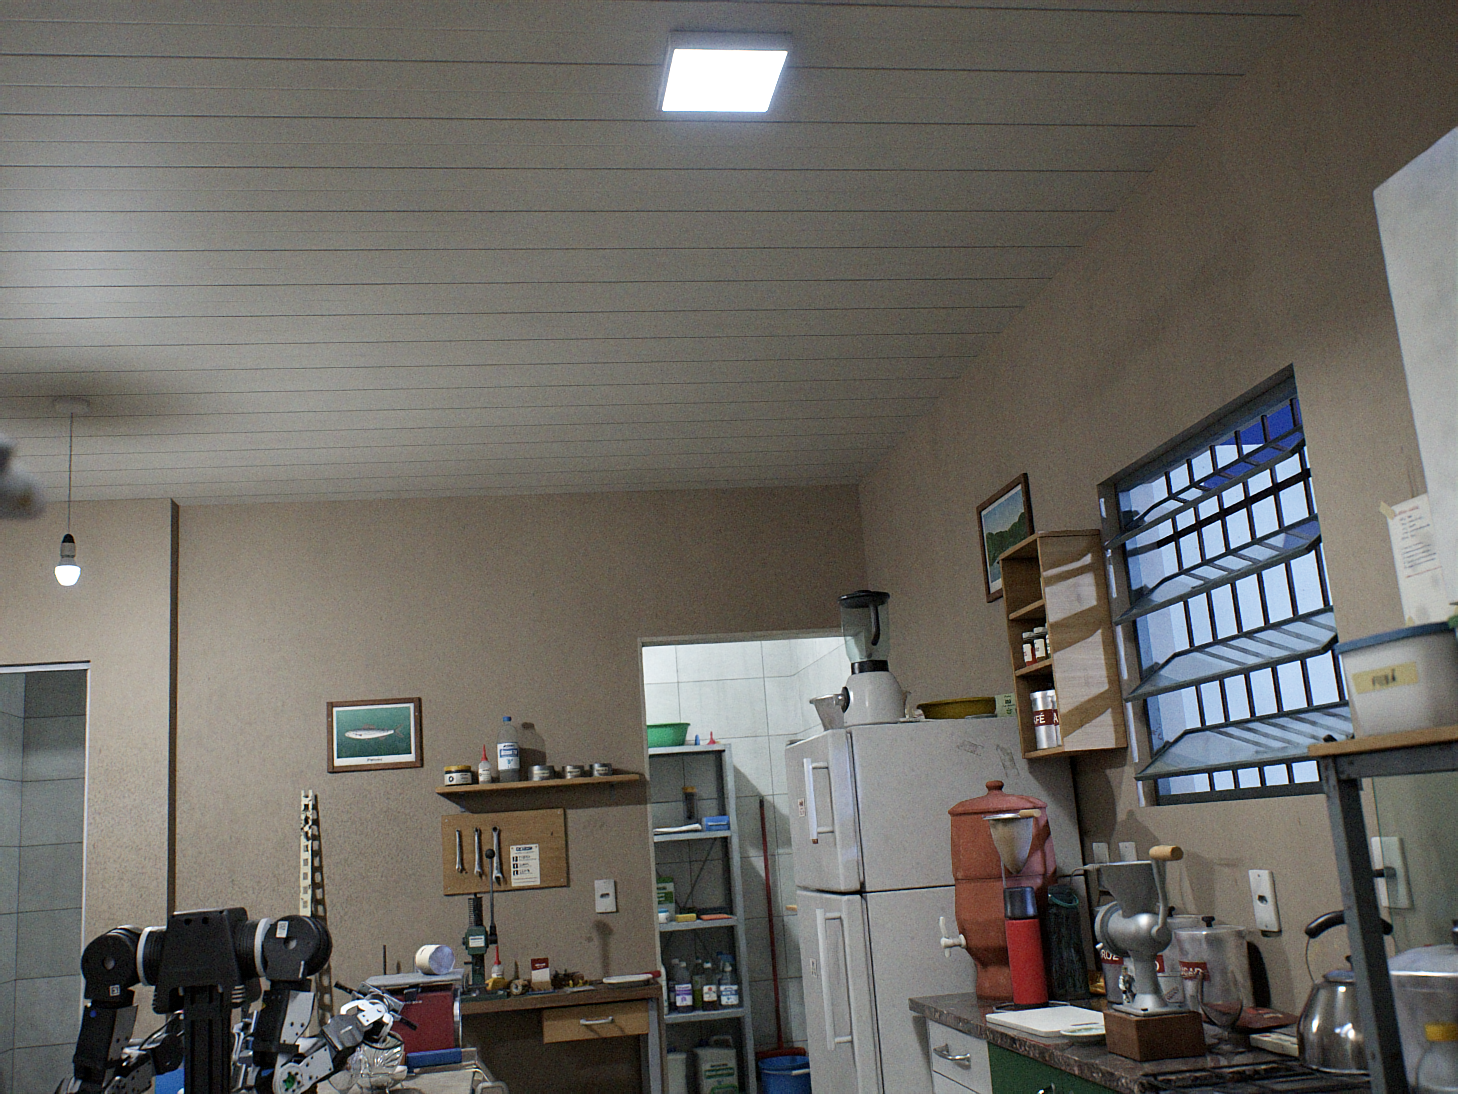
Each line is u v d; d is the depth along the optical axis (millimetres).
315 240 3158
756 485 5656
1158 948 2379
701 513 5619
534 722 5339
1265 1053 2327
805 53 2547
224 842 5079
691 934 6839
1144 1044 2336
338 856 5127
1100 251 3405
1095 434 3473
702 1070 6523
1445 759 1492
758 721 7119
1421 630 1561
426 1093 3033
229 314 3540
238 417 4342
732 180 3018
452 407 4398
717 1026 6763
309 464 4902
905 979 3471
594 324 3789
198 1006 2350
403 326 3704
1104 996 3191
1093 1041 2532
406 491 5354
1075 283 3556
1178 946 2817
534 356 3999
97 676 5024
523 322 3737
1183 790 3341
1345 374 2451
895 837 3545
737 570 5590
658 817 6938
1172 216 3043
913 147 2930
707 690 7114
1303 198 2555
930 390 4583
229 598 5270
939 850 3554
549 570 5476
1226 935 2753
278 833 5113
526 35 2427
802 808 3914
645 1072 5076
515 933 5161
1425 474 1798
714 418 4714
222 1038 2359
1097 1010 2975
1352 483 2443
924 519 4880
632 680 5430
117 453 4616
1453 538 1750
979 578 4348
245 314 3547
